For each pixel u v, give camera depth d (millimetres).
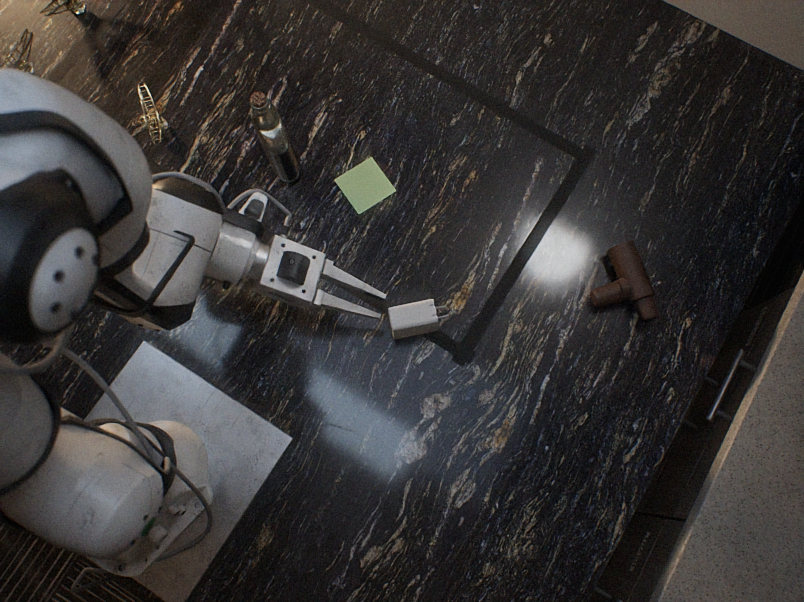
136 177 566
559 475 1007
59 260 400
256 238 921
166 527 969
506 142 1143
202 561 966
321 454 1015
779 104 1159
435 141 1143
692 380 1042
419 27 1198
